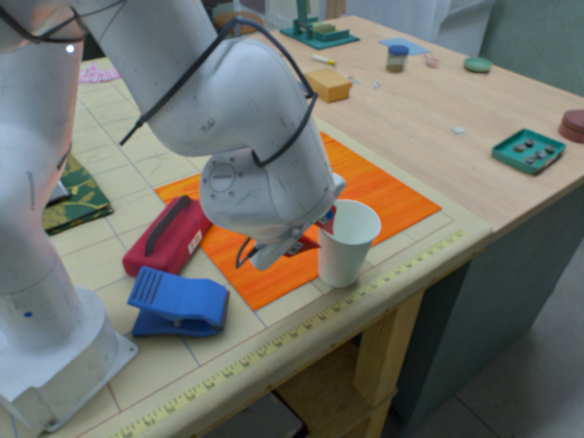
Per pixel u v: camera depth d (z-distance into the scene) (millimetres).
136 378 547
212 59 316
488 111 1202
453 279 941
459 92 1295
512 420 1421
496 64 2879
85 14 290
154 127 346
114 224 770
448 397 1451
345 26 1768
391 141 1061
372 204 828
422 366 1149
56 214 762
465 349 1243
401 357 1064
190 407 521
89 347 498
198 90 316
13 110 441
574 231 1289
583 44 2437
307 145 353
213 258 707
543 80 2678
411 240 758
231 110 315
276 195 374
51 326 470
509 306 1292
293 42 1601
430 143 1058
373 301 655
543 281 1394
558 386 1517
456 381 1395
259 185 379
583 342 1660
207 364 565
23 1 278
